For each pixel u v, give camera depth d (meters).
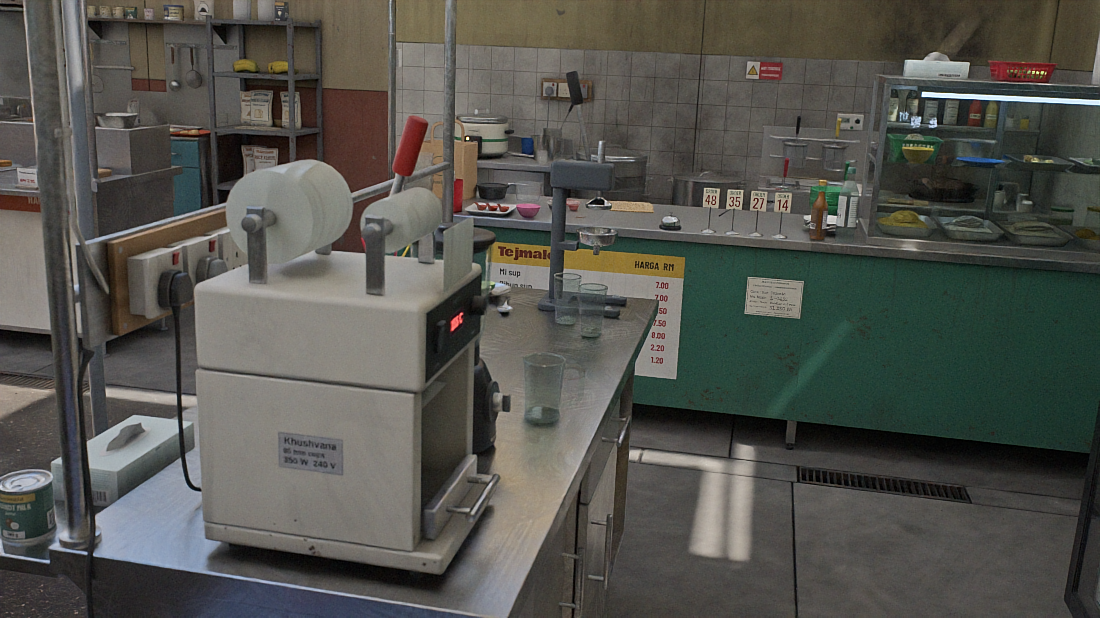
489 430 1.752
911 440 4.264
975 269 3.784
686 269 4.018
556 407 1.992
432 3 6.575
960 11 5.914
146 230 1.458
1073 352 3.777
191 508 1.516
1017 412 3.870
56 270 1.301
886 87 3.726
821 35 6.113
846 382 3.985
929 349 3.887
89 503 1.388
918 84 3.700
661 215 4.345
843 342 3.951
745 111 6.309
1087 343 3.759
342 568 1.363
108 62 7.160
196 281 1.512
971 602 3.016
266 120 6.745
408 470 1.302
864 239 3.972
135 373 4.711
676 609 2.917
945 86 3.682
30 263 4.835
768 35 6.178
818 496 3.693
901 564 3.225
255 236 1.306
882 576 3.146
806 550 3.291
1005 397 3.867
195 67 7.027
